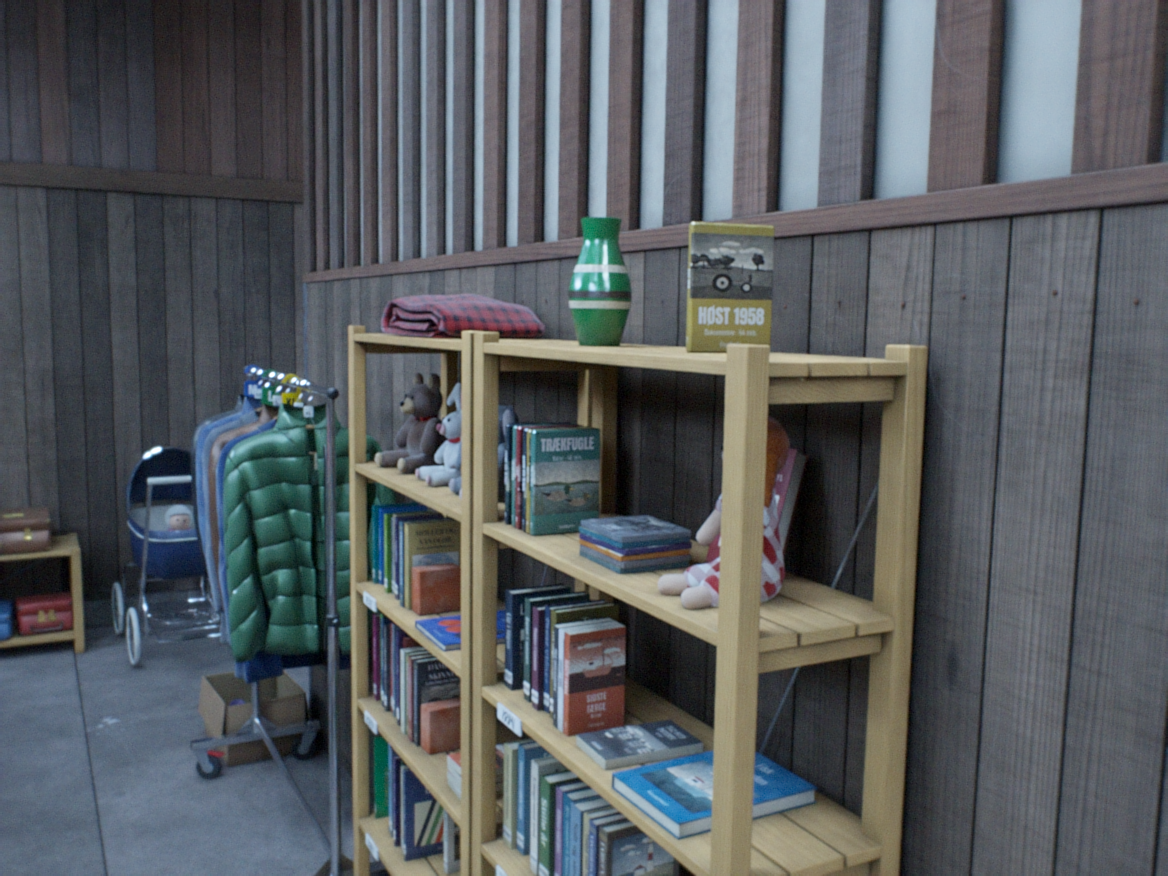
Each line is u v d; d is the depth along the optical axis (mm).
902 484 1381
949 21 1353
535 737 1823
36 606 5623
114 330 6004
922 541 1425
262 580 3206
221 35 6096
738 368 1258
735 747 1298
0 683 5177
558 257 2346
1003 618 1310
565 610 1871
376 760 2866
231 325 6300
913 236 1420
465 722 2115
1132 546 1152
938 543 1400
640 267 2048
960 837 1385
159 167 6020
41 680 5231
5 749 4399
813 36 1632
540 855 1928
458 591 2548
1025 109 1293
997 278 1298
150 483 5045
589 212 2296
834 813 1532
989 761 1338
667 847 1449
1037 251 1245
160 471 6084
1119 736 1174
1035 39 1276
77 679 5275
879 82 1511
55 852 3569
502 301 2524
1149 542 1134
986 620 1337
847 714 1577
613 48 2116
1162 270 1108
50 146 5752
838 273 1553
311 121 4355
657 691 2053
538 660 1905
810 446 1624
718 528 1529
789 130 1692
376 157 3615
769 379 1285
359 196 3843
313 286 4362
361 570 2810
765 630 1336
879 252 1477
